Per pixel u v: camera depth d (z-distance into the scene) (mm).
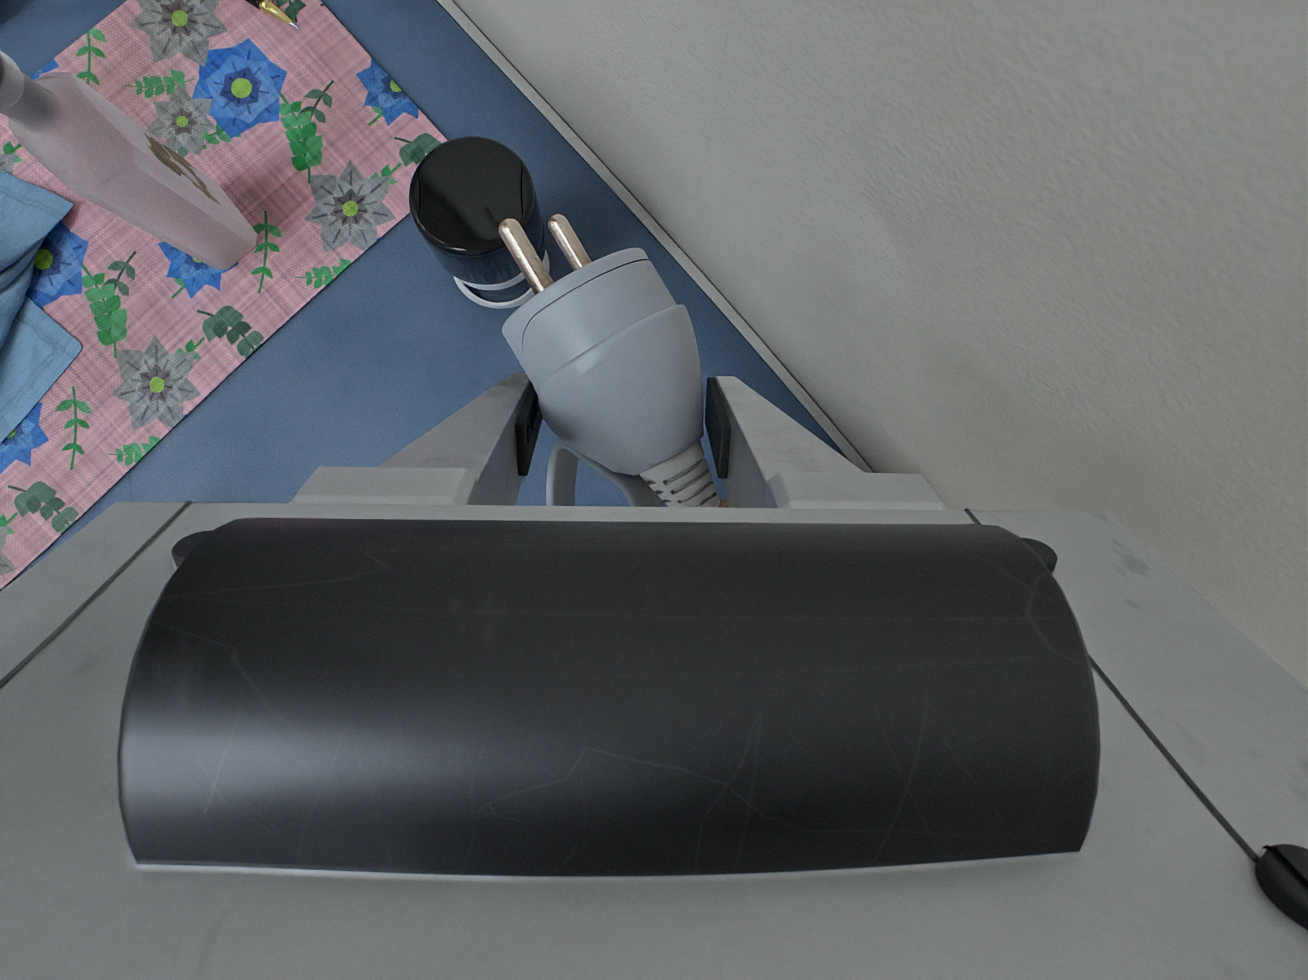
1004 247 181
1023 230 171
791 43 187
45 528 361
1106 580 79
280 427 375
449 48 374
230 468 373
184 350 365
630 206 389
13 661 60
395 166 372
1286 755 56
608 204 388
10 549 360
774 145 236
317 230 370
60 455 360
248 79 361
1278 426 147
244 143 363
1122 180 136
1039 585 52
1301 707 61
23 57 351
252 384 372
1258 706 61
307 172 367
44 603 67
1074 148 140
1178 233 134
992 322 211
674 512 89
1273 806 51
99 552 76
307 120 366
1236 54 104
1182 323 150
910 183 193
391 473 102
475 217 277
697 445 164
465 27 374
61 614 66
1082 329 179
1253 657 67
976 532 59
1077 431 215
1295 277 121
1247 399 149
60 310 357
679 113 272
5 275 340
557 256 386
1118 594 76
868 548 55
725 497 402
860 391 340
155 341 363
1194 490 186
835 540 56
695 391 158
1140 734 58
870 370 313
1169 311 150
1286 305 126
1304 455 147
